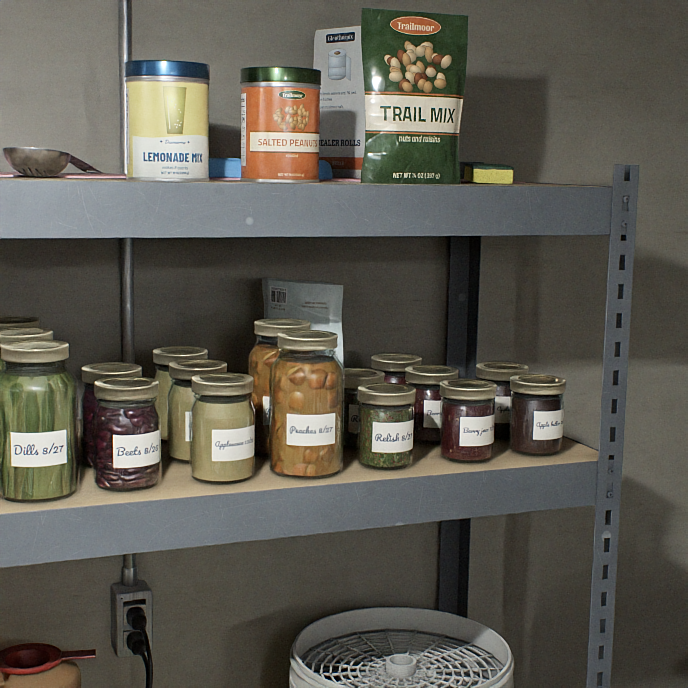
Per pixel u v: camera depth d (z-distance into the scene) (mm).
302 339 1425
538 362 2062
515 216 1465
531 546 2113
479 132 1953
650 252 2114
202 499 1368
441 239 1956
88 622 1830
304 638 1796
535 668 2156
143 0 1721
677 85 2082
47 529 1306
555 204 1484
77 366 1764
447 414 1542
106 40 1710
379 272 1924
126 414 1365
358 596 1998
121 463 1366
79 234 1271
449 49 1507
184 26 1748
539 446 1578
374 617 1890
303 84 1430
